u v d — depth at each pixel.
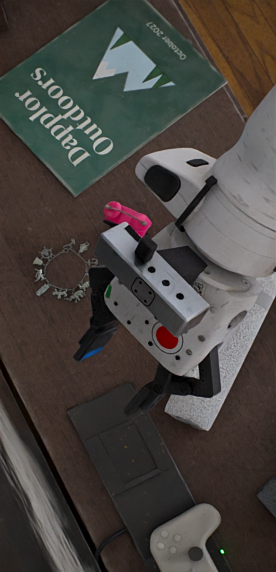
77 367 1.198
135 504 1.149
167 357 0.741
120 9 1.303
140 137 1.261
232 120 1.271
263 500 1.120
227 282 0.693
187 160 0.704
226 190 0.647
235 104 1.305
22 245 1.234
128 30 1.296
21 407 1.705
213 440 1.178
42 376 1.196
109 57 1.287
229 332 0.728
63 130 1.264
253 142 0.629
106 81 1.279
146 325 0.743
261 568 1.144
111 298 0.760
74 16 1.306
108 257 0.653
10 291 1.221
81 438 1.168
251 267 0.670
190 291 0.637
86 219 1.242
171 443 1.177
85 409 1.175
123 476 1.157
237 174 0.644
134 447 1.164
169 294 0.631
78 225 1.240
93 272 0.784
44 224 1.240
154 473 1.154
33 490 0.581
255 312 1.154
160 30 1.296
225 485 1.165
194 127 1.269
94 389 1.192
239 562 1.145
